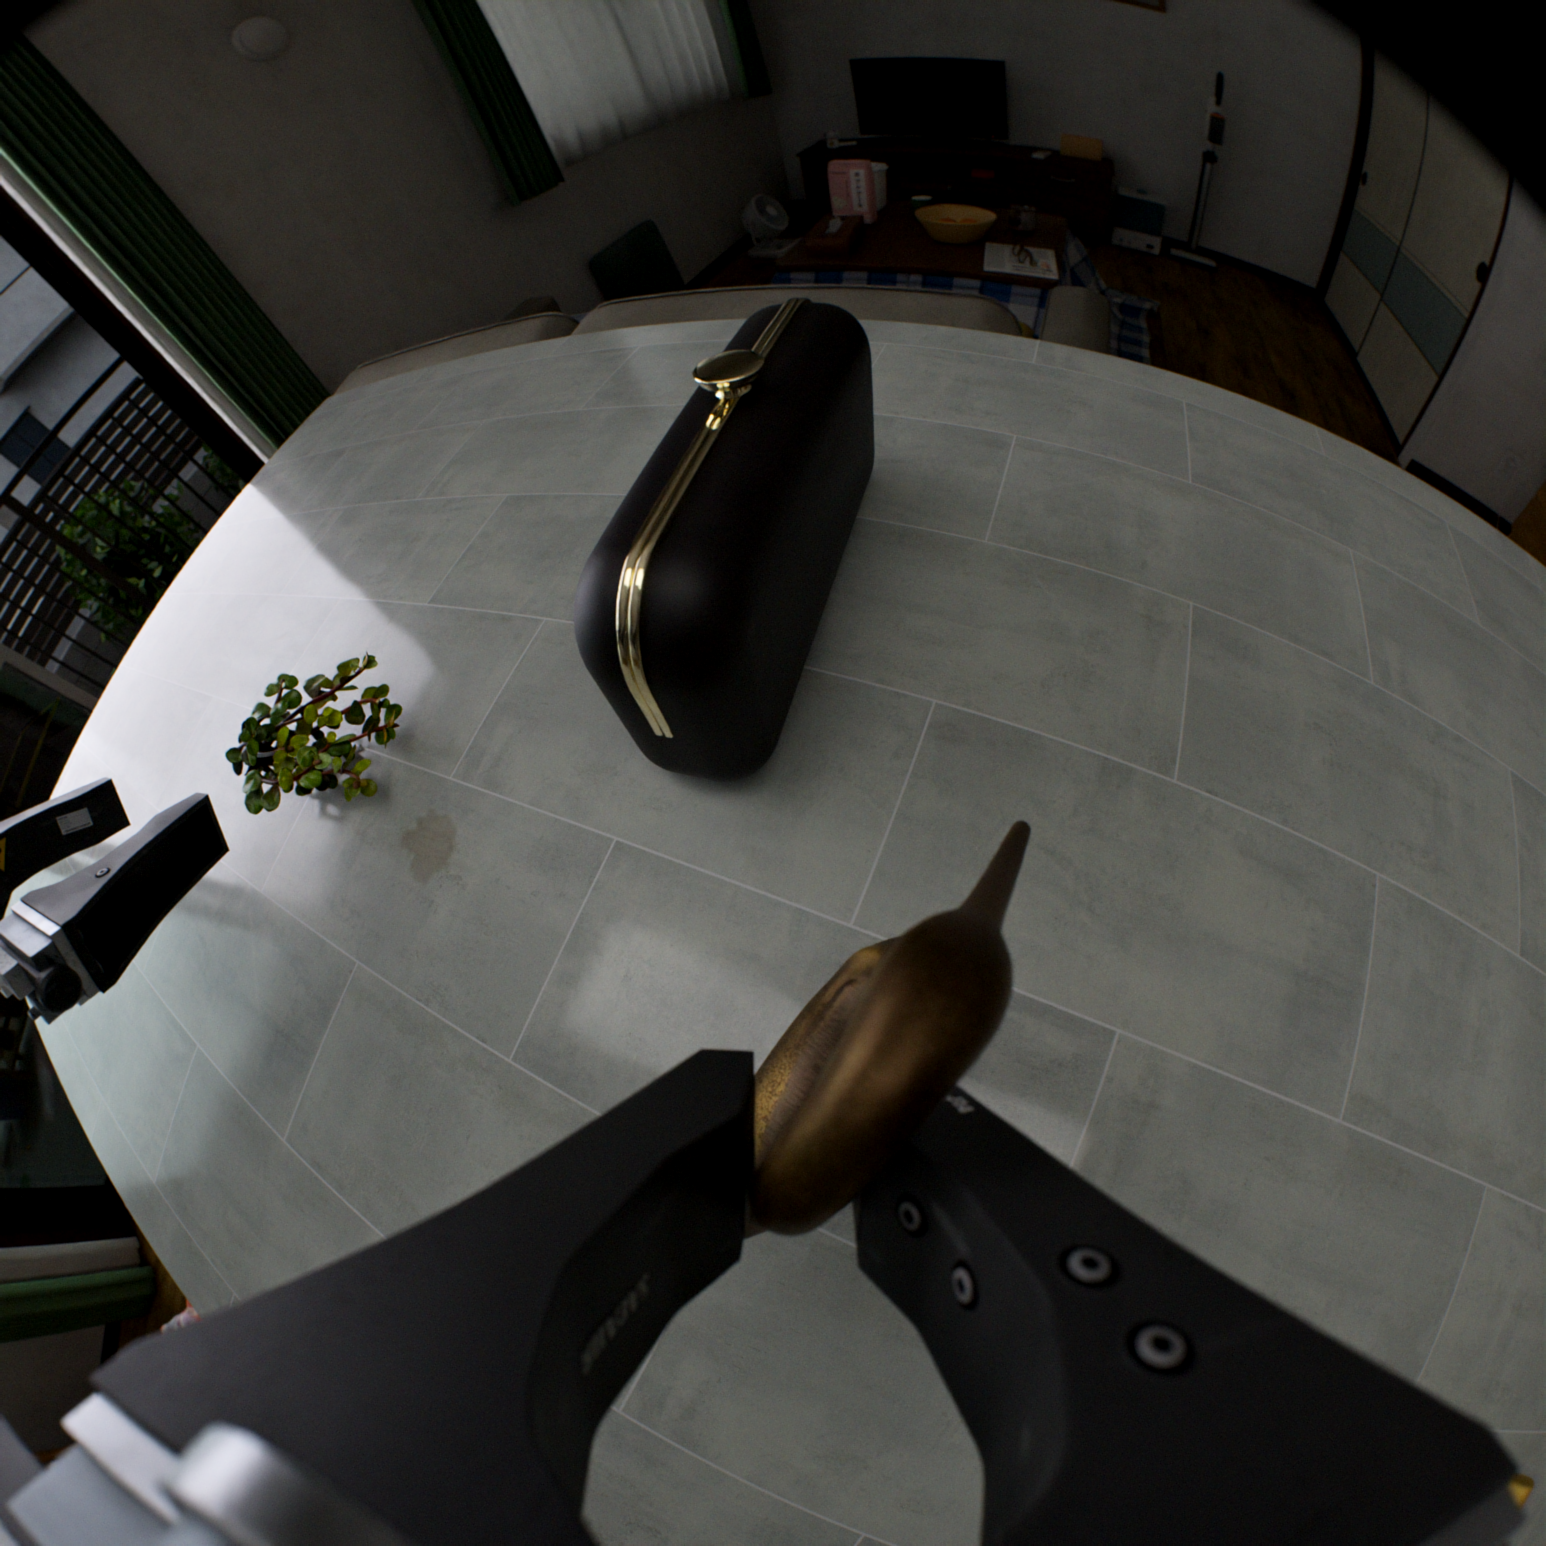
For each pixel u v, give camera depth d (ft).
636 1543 0.496
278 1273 0.720
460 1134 0.704
